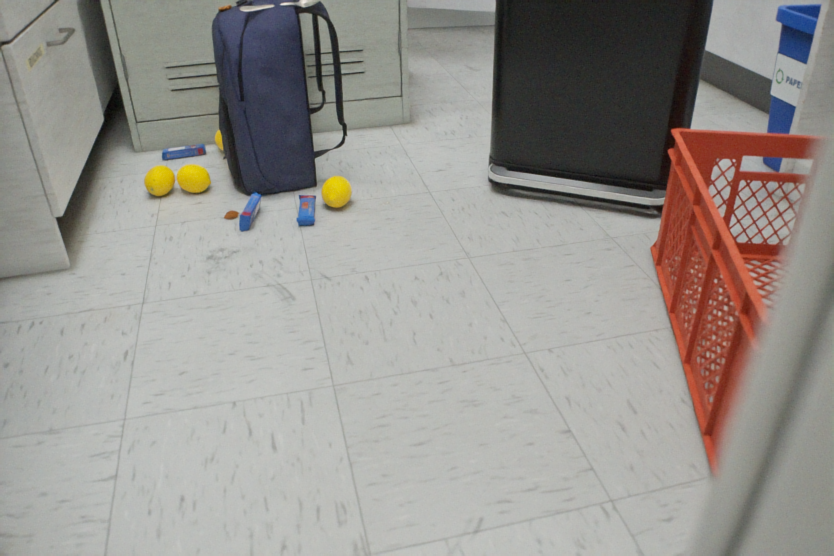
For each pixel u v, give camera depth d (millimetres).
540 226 1447
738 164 1231
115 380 1049
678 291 1134
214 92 1799
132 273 1312
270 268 1321
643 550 784
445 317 1179
